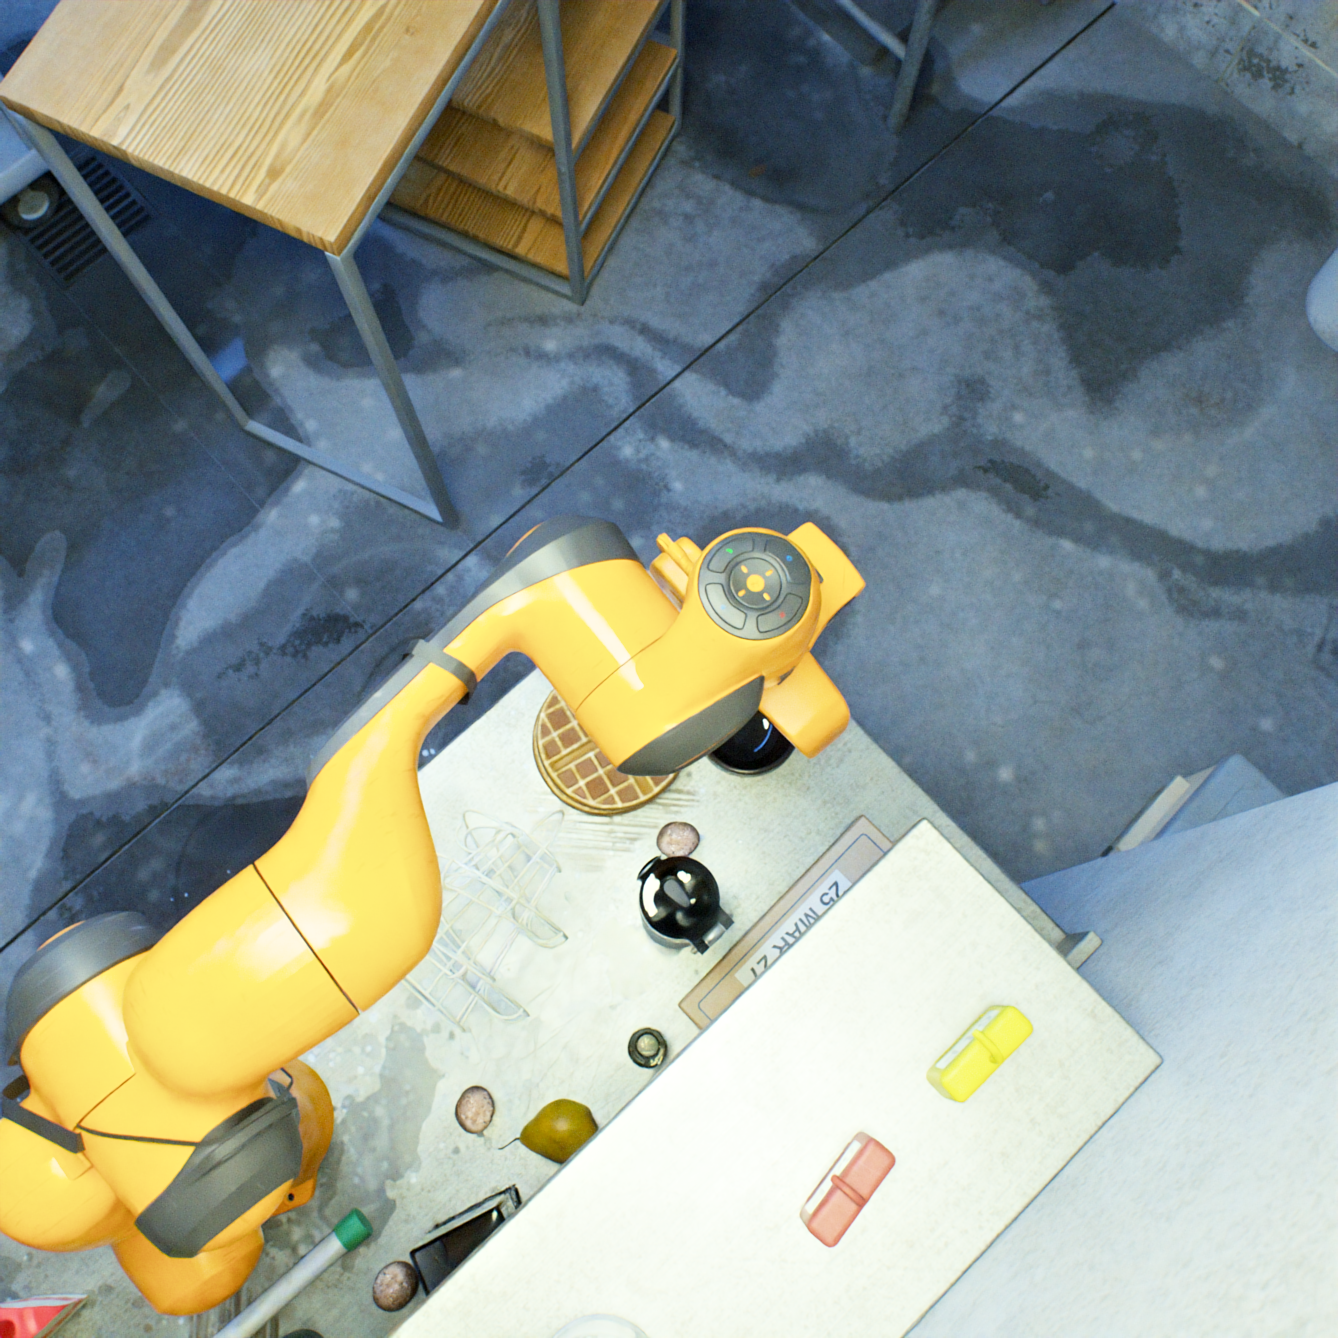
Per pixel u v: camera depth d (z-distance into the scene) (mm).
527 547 802
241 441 2557
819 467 2523
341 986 771
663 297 2628
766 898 1438
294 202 1565
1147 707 2385
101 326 2630
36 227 2711
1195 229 2650
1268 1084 742
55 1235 779
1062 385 2561
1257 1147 688
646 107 2460
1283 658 2406
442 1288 875
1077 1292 715
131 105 1606
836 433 2542
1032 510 2492
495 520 2504
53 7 2842
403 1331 868
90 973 758
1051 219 2662
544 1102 1384
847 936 933
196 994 687
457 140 2437
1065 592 2447
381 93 1605
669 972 1418
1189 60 2752
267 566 2486
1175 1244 671
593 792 1434
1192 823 2029
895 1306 867
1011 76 2755
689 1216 884
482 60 2222
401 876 723
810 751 958
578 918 1435
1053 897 1796
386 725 763
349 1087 1391
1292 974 853
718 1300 870
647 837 1458
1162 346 2581
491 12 1673
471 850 1382
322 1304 1334
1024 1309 752
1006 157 2703
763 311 2616
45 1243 783
